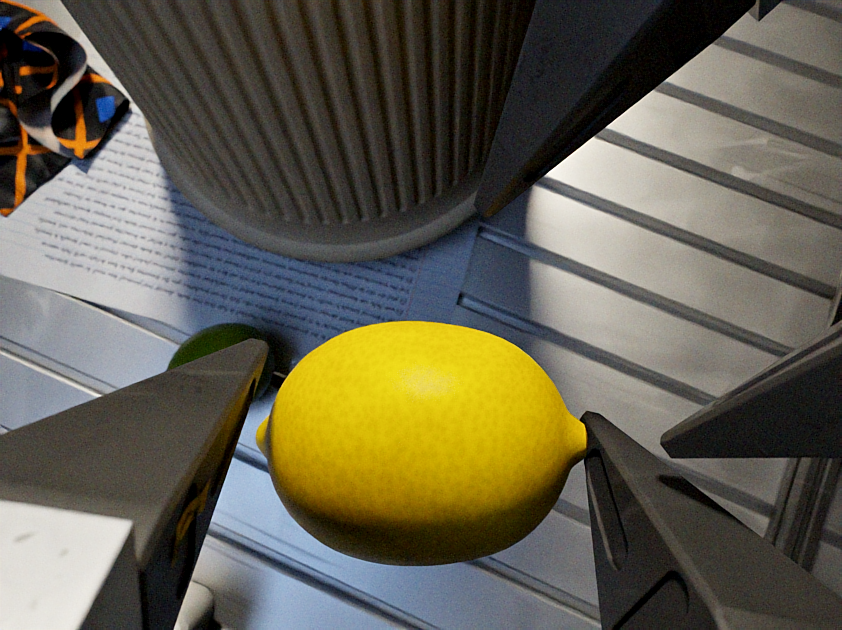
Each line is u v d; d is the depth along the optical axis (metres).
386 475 0.098
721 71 0.425
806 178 0.410
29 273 0.401
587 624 0.358
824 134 0.415
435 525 0.100
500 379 0.104
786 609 0.078
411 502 0.098
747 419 0.089
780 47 0.428
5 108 0.407
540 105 0.099
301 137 0.241
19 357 0.397
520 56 0.099
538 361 0.388
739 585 0.080
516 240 0.406
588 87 0.093
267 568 0.365
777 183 0.409
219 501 0.373
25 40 0.383
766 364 0.386
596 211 0.406
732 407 0.090
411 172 0.289
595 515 0.109
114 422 0.078
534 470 0.101
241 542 0.380
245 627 0.359
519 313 0.394
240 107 0.224
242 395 0.097
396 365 0.105
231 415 0.091
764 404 0.086
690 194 0.408
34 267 0.401
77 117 0.416
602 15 0.089
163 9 0.180
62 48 0.421
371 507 0.100
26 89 0.405
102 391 0.398
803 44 0.428
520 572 0.365
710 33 0.101
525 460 0.100
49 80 0.408
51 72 0.412
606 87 0.094
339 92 0.216
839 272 0.397
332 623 0.359
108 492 0.066
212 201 0.353
